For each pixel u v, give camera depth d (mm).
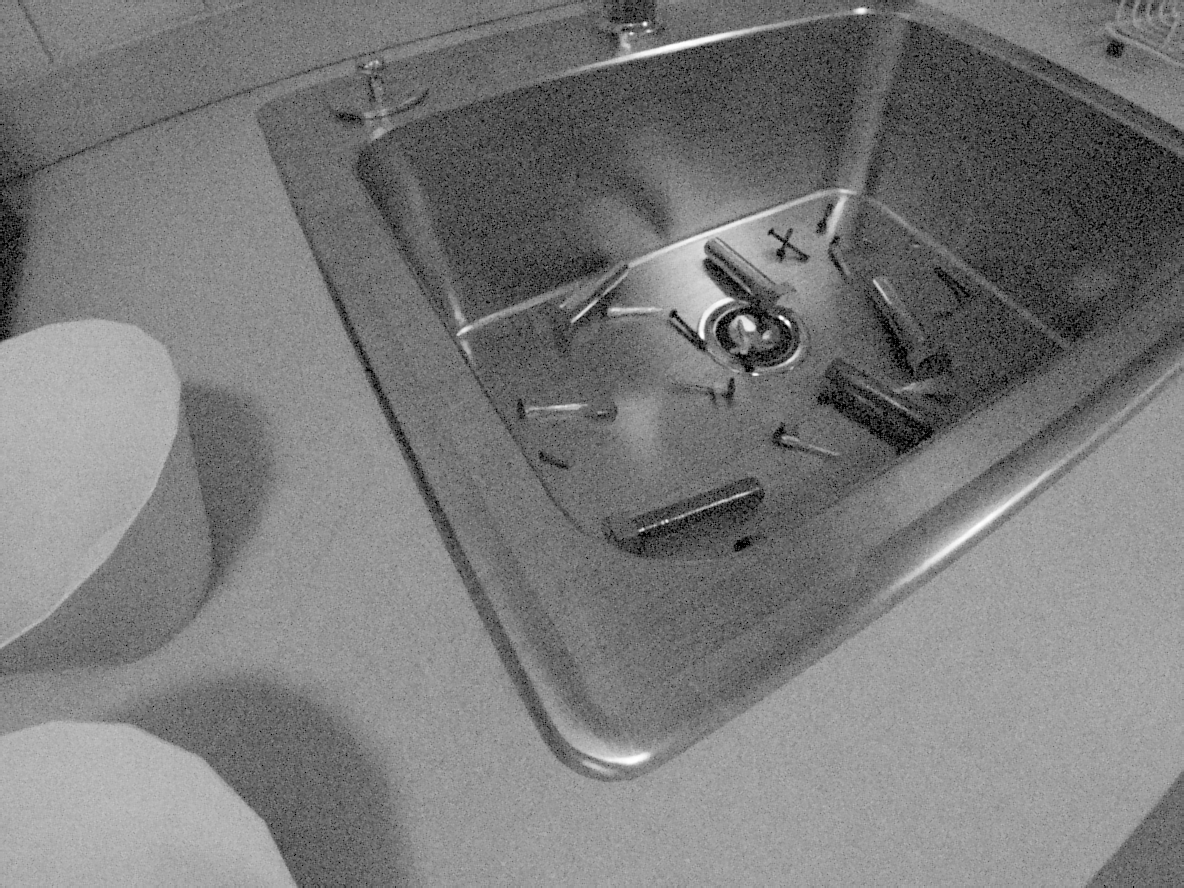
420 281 278
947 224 539
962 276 533
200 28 375
